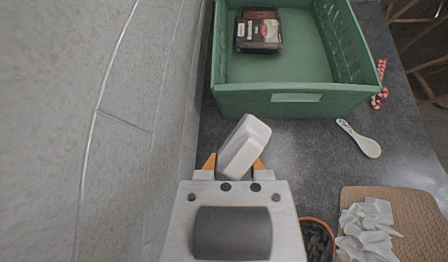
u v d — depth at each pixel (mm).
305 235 259
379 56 387
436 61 878
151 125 222
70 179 105
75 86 108
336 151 357
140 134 198
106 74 141
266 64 435
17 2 72
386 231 265
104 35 129
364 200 310
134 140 187
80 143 116
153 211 224
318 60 410
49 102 89
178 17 283
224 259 76
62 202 96
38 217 81
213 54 286
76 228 107
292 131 391
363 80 258
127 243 163
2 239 70
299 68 415
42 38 81
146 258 195
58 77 93
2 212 69
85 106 120
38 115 82
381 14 420
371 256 245
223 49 390
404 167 309
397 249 274
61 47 92
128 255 161
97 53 125
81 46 108
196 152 424
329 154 359
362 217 283
